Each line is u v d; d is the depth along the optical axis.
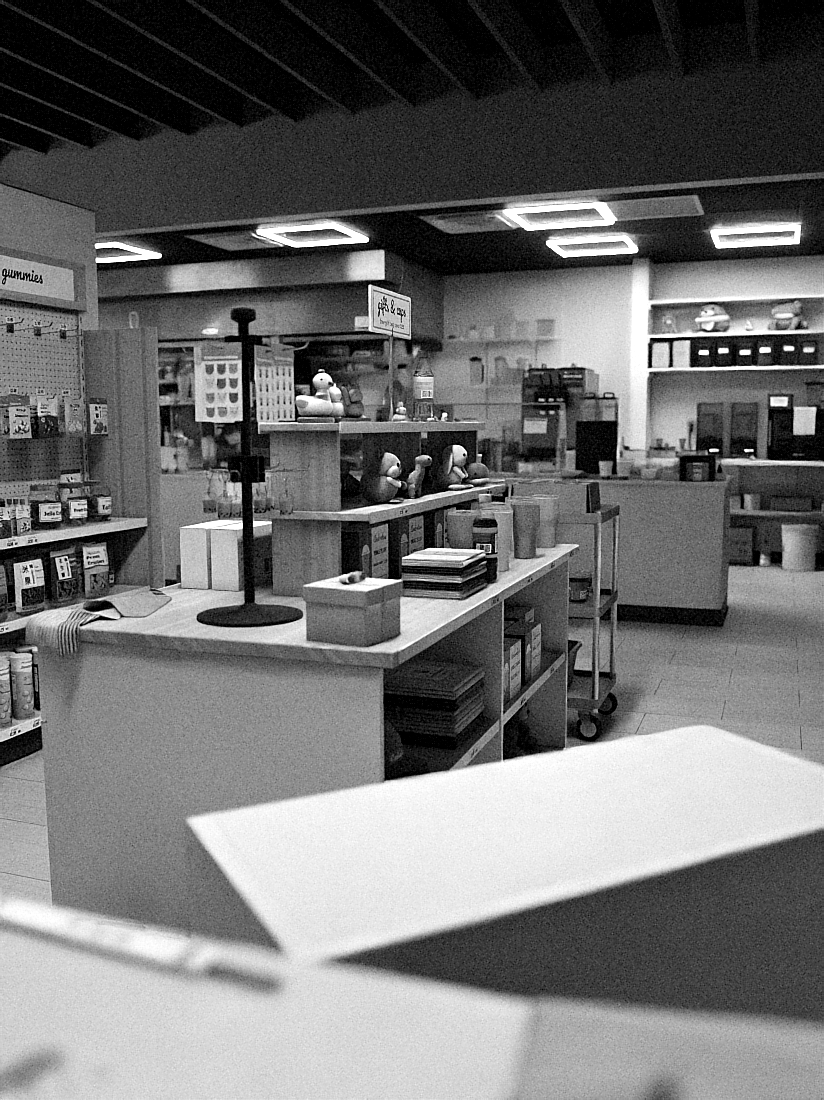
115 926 0.581
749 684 4.649
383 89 6.351
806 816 1.109
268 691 1.875
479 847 1.036
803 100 5.528
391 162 6.388
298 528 2.327
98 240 7.552
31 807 3.180
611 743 1.373
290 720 1.866
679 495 5.988
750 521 8.767
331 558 2.307
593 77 5.902
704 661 5.110
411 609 2.178
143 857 2.020
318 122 6.527
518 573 2.698
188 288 8.709
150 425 4.340
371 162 6.434
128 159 7.046
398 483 2.506
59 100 6.205
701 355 8.479
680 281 8.741
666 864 0.991
